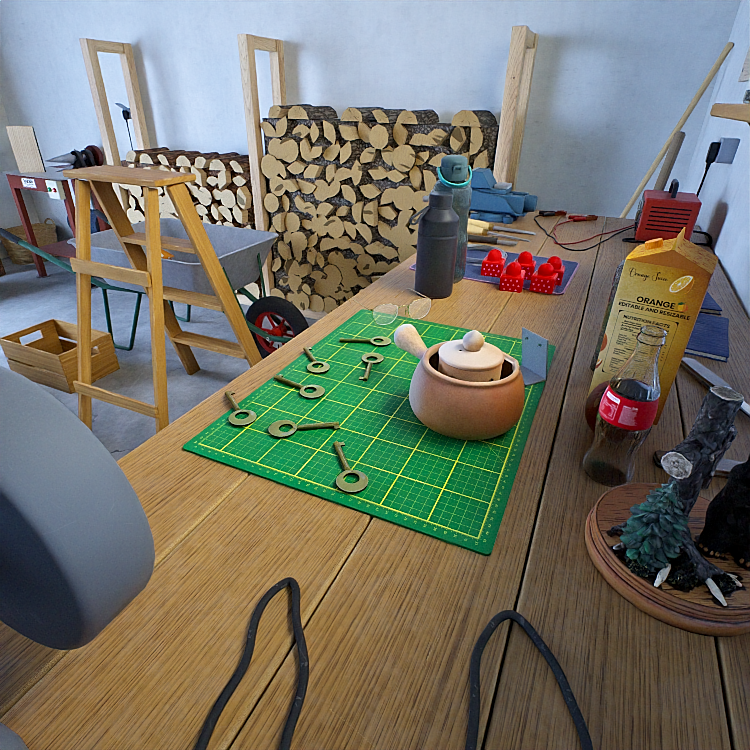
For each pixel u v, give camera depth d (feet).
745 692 1.140
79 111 11.822
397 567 1.424
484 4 7.614
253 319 8.141
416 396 1.939
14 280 12.019
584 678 1.161
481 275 3.751
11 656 1.179
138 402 5.779
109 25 10.463
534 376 2.384
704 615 1.239
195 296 6.752
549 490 1.717
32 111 12.444
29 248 8.445
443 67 8.225
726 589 1.255
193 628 1.250
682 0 6.687
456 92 8.310
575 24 7.267
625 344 2.012
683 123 6.713
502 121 7.175
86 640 0.942
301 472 1.758
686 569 1.279
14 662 1.167
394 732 1.054
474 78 8.110
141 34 10.247
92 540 0.849
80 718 1.066
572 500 1.677
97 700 1.098
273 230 9.638
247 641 1.202
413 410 1.986
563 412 2.149
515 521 1.588
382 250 8.809
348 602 1.322
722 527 1.322
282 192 9.221
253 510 1.607
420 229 3.161
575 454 1.895
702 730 1.069
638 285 1.900
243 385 2.293
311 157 8.579
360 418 2.060
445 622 1.278
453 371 1.873
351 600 1.328
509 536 1.533
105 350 7.969
